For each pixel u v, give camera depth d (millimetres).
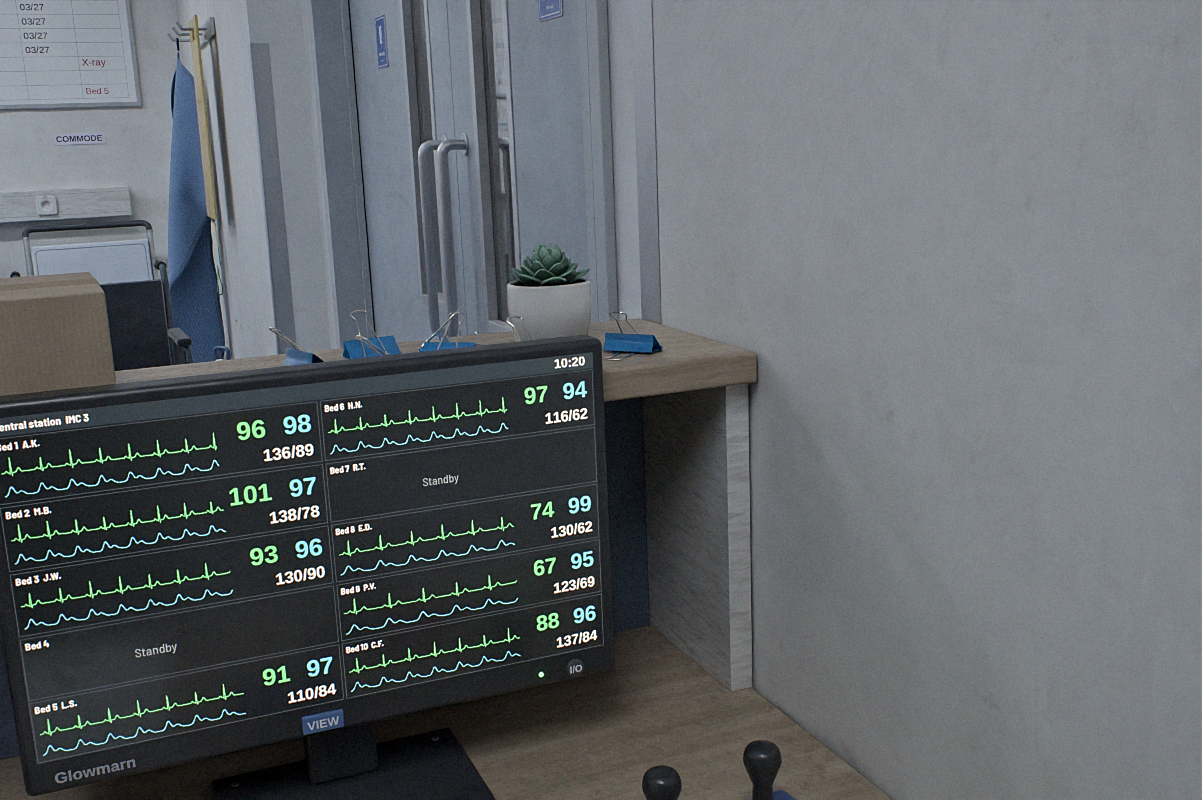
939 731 953
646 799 942
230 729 975
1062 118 758
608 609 1092
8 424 870
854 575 1039
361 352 1175
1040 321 797
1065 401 785
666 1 1239
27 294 949
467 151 2398
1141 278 716
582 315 1176
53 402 881
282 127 3486
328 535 977
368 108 3183
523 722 1176
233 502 943
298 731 998
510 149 2153
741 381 1138
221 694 966
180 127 4690
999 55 803
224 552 947
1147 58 693
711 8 1155
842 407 1026
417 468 997
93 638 920
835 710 1094
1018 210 804
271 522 957
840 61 971
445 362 990
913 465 944
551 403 1033
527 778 1072
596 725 1164
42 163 5406
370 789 1041
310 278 3593
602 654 1098
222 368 1162
